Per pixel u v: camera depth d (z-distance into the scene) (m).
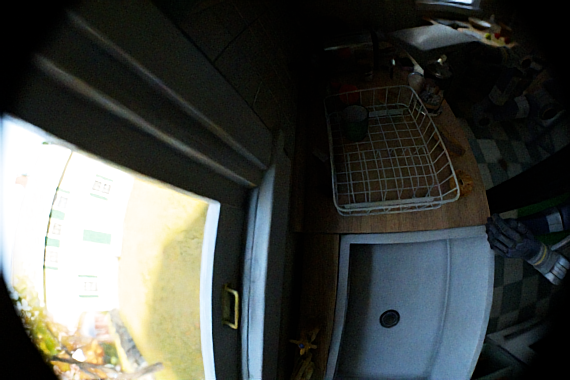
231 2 0.157
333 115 0.535
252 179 0.265
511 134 0.593
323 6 0.577
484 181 0.749
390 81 0.476
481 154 0.798
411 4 0.621
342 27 0.538
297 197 0.413
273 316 0.259
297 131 0.481
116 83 0.062
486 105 0.245
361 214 0.374
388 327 0.403
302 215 0.446
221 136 0.186
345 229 0.402
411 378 0.244
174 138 0.130
